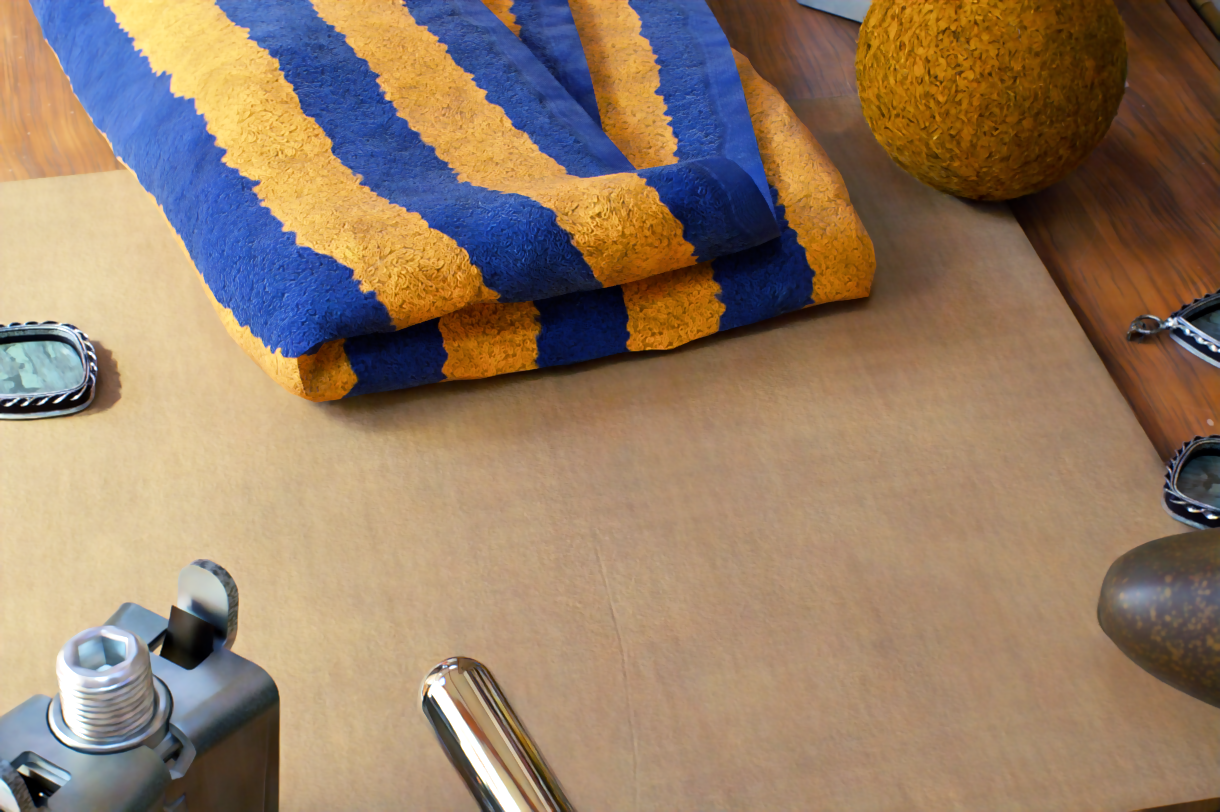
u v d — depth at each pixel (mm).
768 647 549
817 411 614
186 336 634
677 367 627
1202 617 499
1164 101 736
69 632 550
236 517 581
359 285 591
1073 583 567
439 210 606
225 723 450
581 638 551
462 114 657
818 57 753
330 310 588
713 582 565
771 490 590
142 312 642
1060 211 691
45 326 626
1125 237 681
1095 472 597
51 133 715
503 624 554
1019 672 544
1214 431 617
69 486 588
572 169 638
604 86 691
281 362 591
